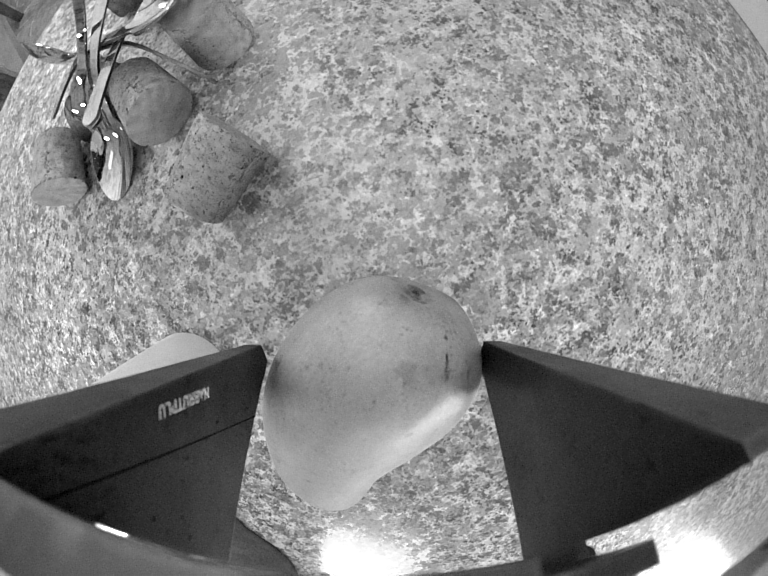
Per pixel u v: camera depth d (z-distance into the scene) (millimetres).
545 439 66
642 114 127
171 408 55
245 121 141
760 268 131
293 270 150
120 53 136
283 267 150
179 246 152
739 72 111
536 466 69
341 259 148
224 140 109
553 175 136
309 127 140
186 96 127
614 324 145
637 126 128
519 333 149
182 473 55
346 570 180
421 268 147
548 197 138
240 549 180
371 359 92
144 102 110
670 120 125
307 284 151
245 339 157
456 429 158
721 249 133
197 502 58
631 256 139
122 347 164
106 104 115
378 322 94
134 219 151
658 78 122
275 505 173
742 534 167
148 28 90
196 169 112
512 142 135
